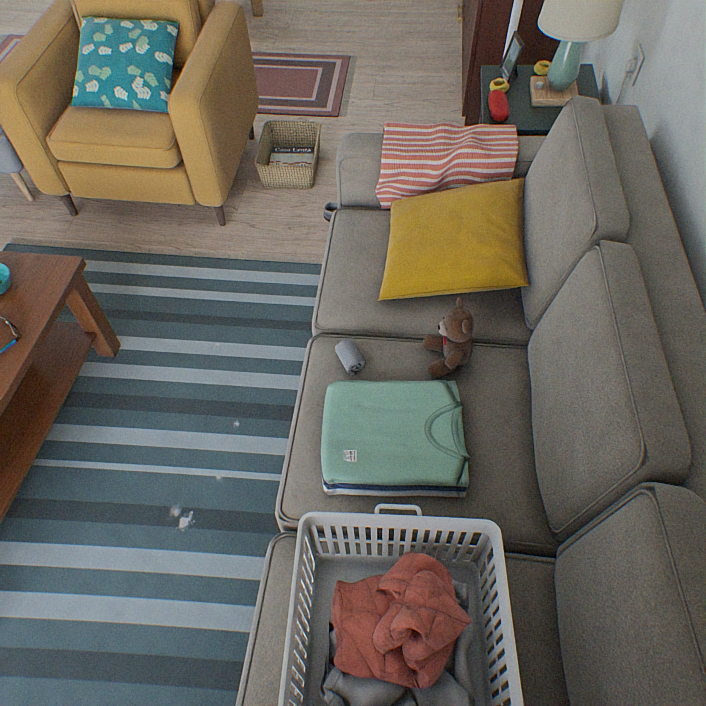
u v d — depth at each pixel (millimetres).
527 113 2121
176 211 2728
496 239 1675
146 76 2365
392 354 1639
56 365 2013
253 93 2815
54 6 2579
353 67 3478
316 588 1249
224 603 1666
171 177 2430
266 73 3448
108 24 2418
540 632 1210
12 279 1866
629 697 911
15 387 1643
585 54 2573
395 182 1987
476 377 1584
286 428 1999
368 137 1998
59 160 2474
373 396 1479
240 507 1832
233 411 2047
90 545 1780
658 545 933
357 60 3524
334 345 1670
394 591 1085
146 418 2040
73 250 2568
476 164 1910
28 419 1886
